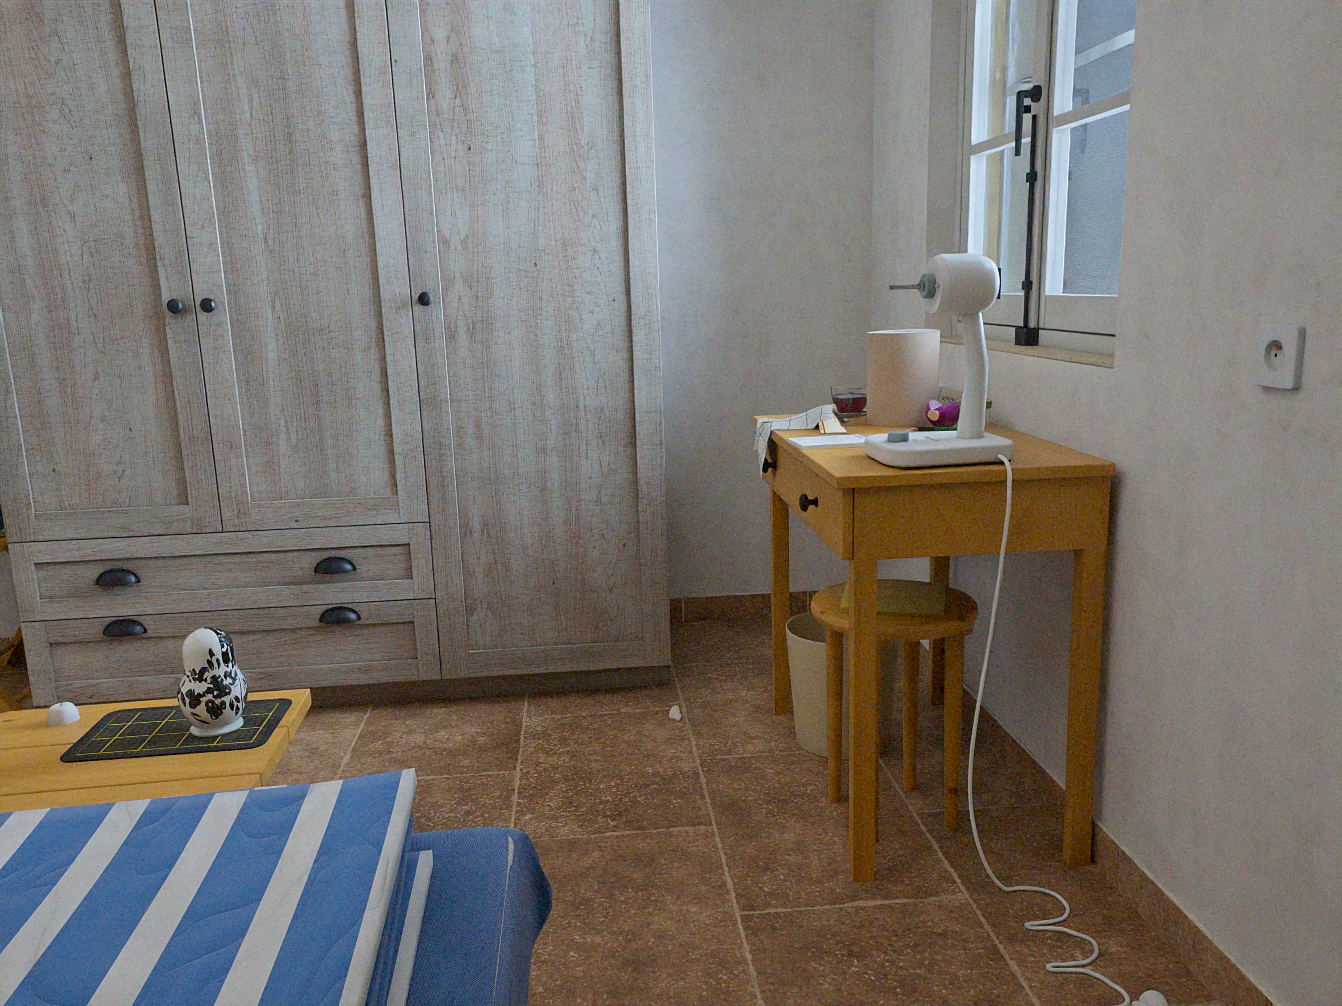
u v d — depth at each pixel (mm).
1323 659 1349
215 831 982
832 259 3247
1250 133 1443
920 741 2501
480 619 2755
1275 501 1424
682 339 3257
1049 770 2159
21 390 2548
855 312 3285
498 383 2638
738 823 2152
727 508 3375
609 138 2545
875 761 2021
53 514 2603
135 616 2670
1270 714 1458
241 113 2467
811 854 2029
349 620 2694
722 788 2301
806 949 1747
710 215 3190
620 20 2488
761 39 3104
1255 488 1464
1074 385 1973
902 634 1928
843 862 1999
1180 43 1595
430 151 2517
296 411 2610
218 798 1039
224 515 2638
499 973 948
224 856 941
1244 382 1477
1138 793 1819
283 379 2593
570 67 2506
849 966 1701
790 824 2142
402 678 2760
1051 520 1820
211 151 2477
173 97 2441
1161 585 1711
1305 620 1378
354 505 2660
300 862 921
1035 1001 1614
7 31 2395
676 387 3284
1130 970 1676
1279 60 1381
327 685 2747
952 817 2093
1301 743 1400
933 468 1799
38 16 2394
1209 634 1588
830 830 2114
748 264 3228
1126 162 1758
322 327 2576
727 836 2104
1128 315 1772
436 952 957
